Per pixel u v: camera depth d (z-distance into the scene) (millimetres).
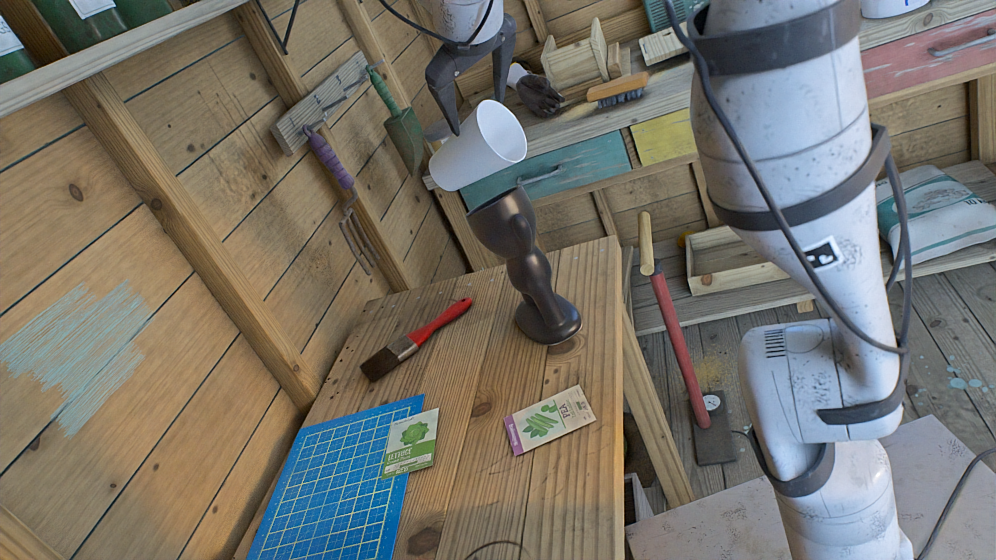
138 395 852
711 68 345
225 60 1177
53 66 554
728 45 332
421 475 856
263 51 1260
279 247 1193
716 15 353
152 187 916
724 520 760
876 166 366
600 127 1596
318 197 1350
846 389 455
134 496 813
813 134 340
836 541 539
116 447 806
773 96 334
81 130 867
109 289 849
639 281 2222
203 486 912
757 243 397
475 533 744
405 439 919
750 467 1678
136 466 825
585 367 903
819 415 465
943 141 2135
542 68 2130
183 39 1089
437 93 750
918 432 755
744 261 2075
